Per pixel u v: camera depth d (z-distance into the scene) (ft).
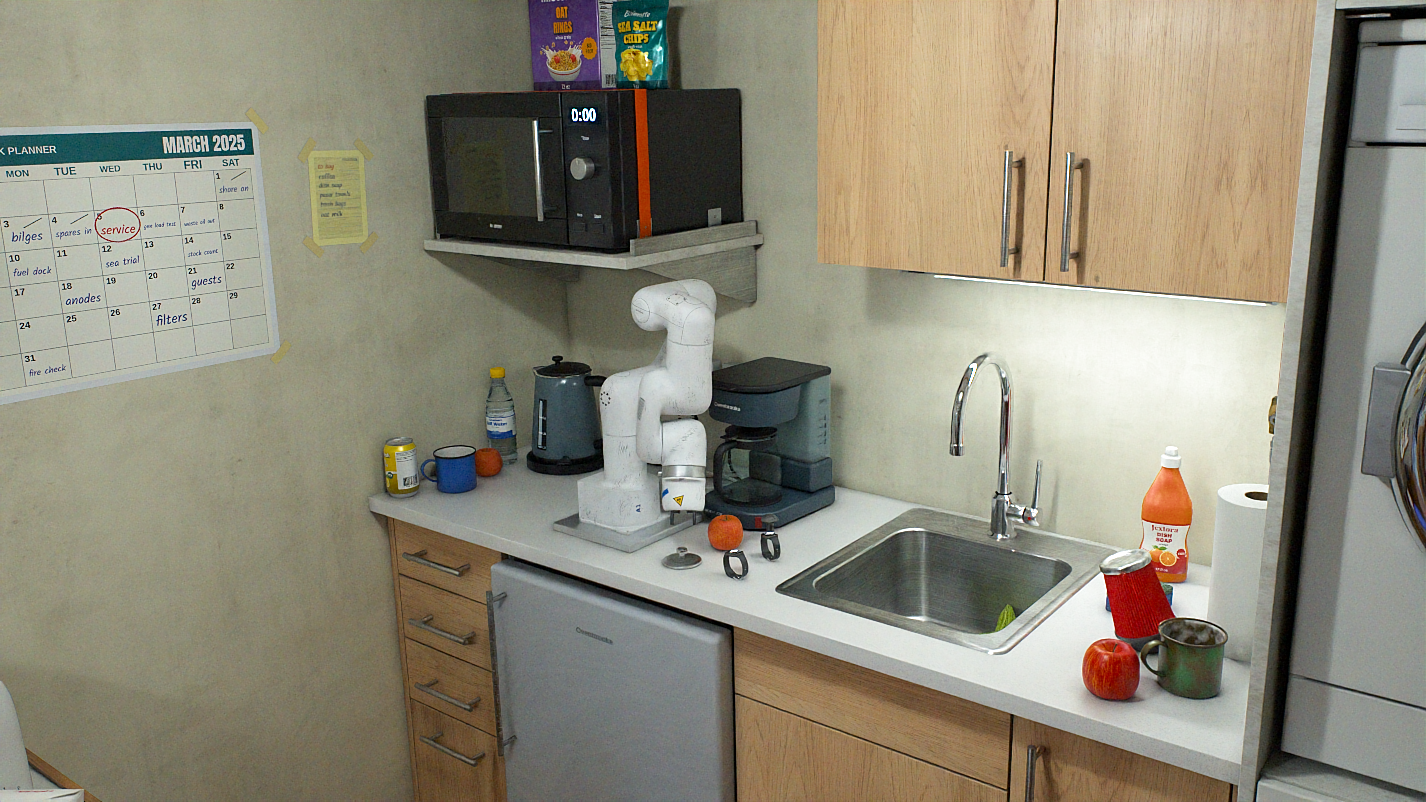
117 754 6.914
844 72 6.265
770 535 6.798
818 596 6.325
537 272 8.810
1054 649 5.700
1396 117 3.972
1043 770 5.427
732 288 7.930
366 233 7.763
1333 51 3.940
